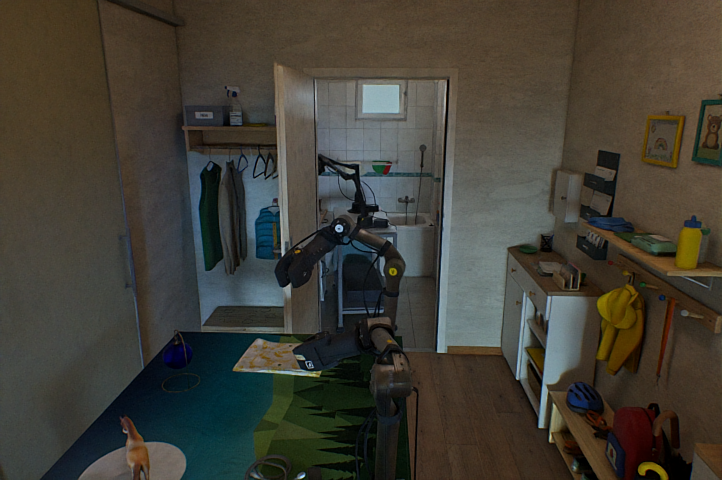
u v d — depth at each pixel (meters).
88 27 2.311
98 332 2.416
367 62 3.393
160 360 2.021
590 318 2.825
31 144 1.945
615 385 2.687
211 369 1.953
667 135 2.212
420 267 5.603
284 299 2.814
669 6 2.240
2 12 1.799
